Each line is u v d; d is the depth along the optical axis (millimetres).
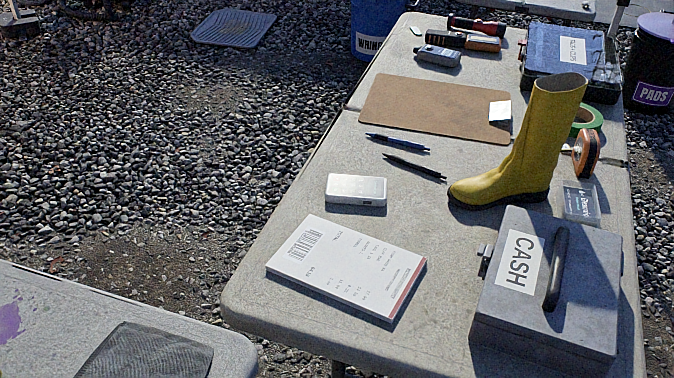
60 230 2055
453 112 1295
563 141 988
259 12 3601
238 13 3517
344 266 914
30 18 3213
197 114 2660
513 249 880
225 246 2010
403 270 912
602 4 3842
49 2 3600
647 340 1756
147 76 2921
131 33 3282
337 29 3417
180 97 2764
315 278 893
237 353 796
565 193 1045
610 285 831
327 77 2974
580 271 850
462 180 1058
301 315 850
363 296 868
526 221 932
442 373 785
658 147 2580
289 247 943
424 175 1119
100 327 822
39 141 2457
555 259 830
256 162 2394
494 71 1460
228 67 3013
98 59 3033
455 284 906
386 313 845
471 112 1298
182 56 3099
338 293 871
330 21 3532
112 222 2085
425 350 810
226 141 2510
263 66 3028
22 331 812
